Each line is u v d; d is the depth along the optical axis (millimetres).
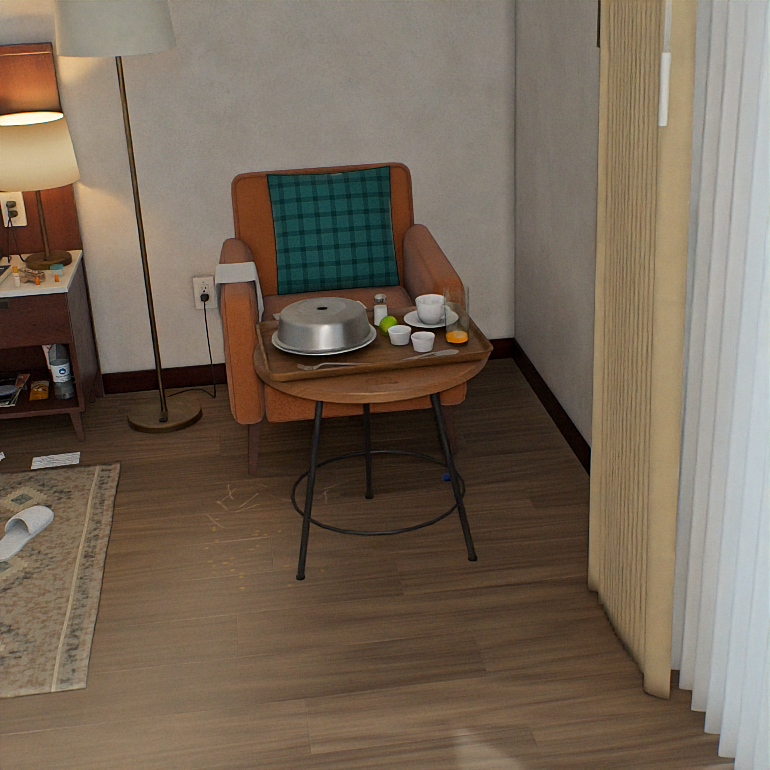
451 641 2682
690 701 2447
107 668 2643
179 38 3729
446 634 2708
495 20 3841
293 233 3726
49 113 3686
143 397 4119
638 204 2182
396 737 2381
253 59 3785
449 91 3912
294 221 3725
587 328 3331
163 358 4145
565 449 3586
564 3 3263
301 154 3927
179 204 3938
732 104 1951
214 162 3898
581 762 2289
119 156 3848
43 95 3712
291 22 3756
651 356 2176
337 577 2959
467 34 3846
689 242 2192
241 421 3419
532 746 2338
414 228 3888
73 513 3322
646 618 2384
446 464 3154
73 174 3621
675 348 2141
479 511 3246
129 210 3922
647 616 2380
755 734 2128
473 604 2819
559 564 2971
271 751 2358
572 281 3443
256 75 3806
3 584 2986
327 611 2818
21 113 3683
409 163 3990
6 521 3299
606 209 2370
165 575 3004
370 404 3463
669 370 2161
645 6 2039
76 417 3752
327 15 3763
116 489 3466
